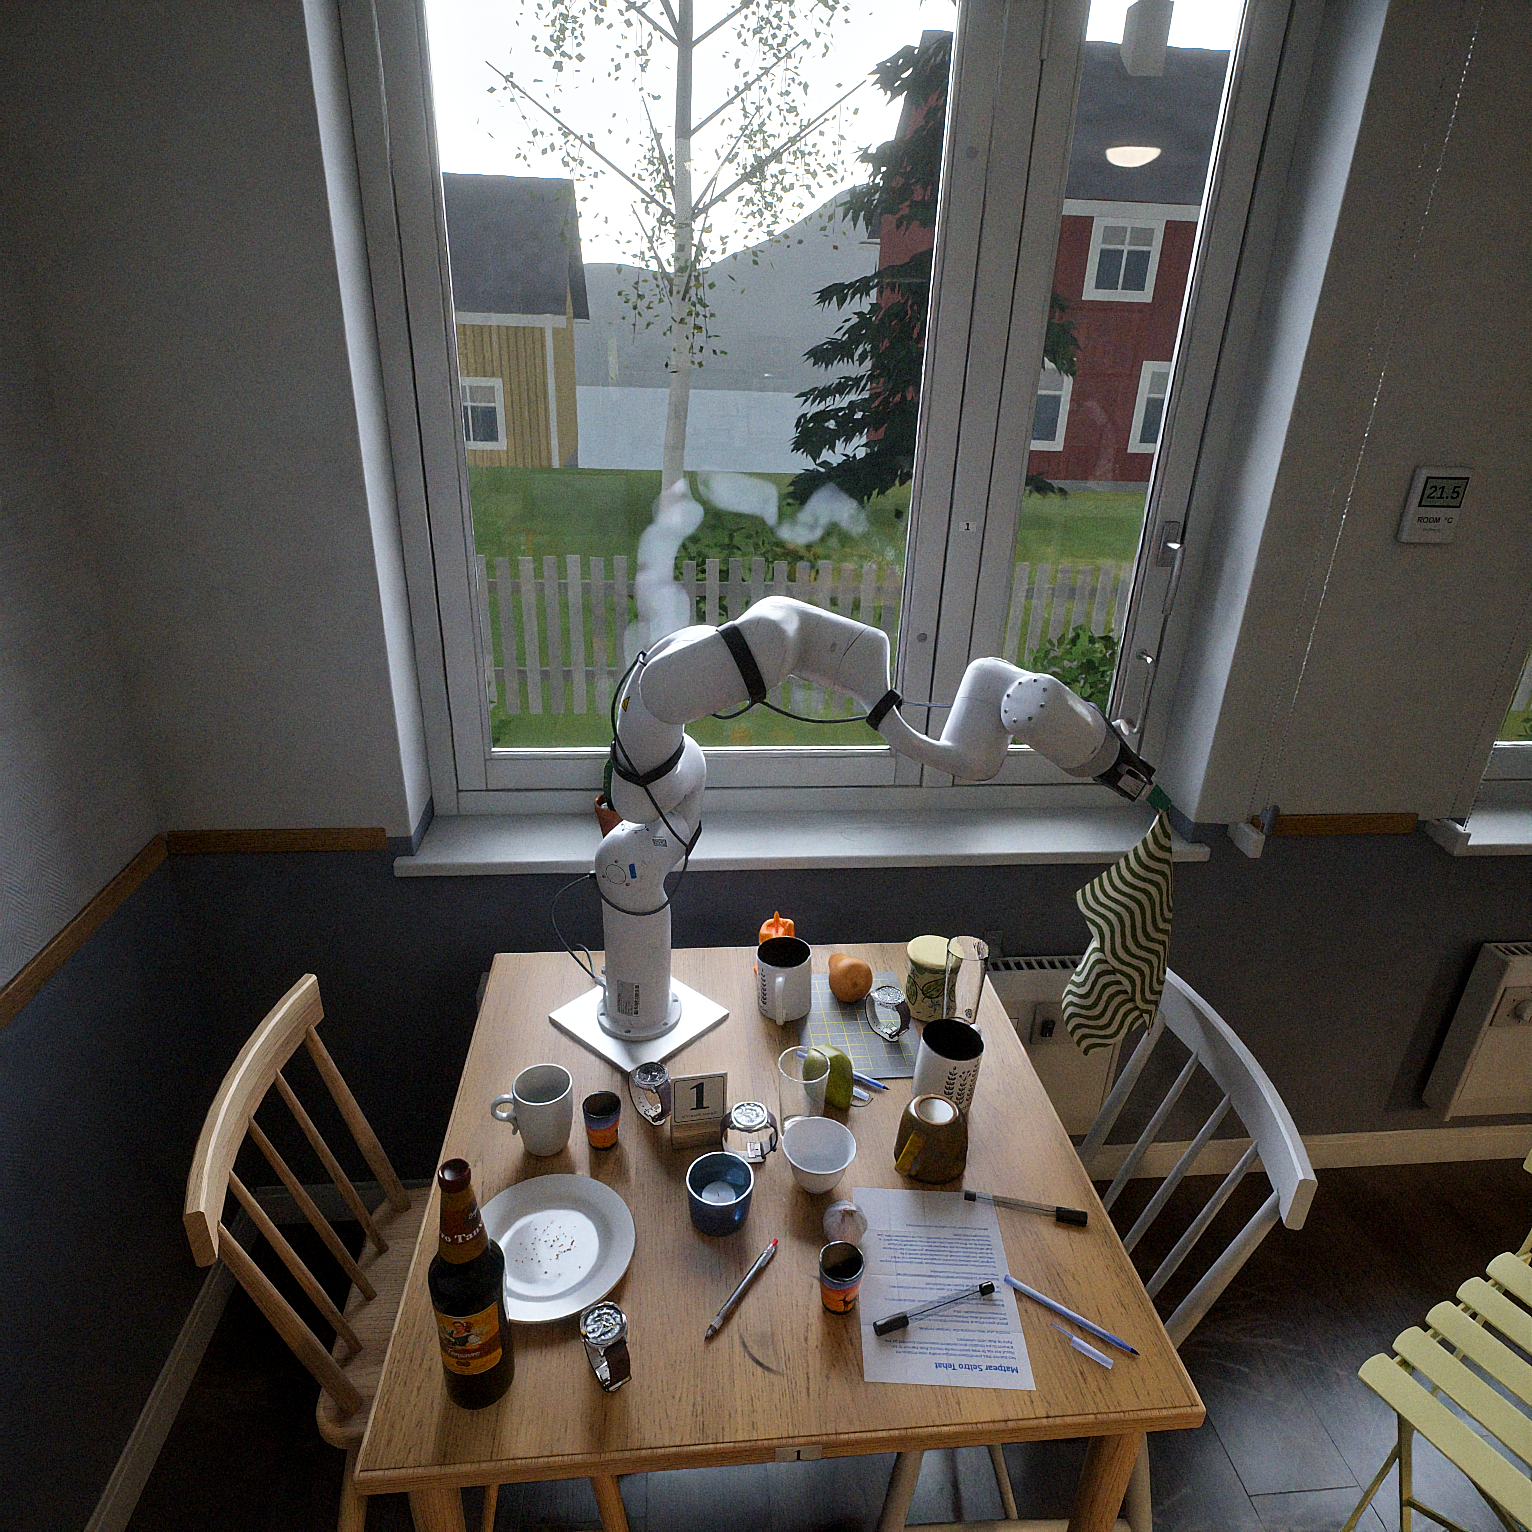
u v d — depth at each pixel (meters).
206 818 1.598
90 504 1.387
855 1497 1.531
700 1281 1.044
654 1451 0.885
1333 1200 2.101
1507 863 1.893
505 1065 1.339
